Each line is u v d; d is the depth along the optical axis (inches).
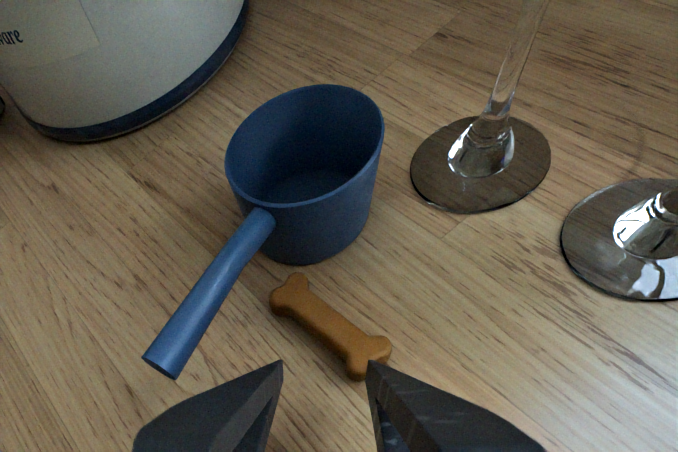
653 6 6.94
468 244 6.49
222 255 5.74
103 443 7.14
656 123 6.29
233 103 8.96
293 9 9.41
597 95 6.70
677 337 5.33
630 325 5.52
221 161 8.51
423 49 8.00
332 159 7.31
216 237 7.91
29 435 7.62
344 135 6.78
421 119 7.49
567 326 5.72
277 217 6.03
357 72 8.27
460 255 6.47
